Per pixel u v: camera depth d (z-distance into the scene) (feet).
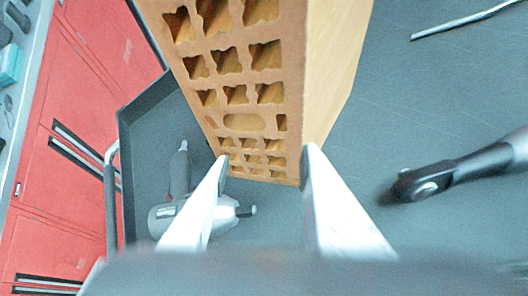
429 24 0.767
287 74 0.519
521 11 0.657
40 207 3.413
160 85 1.366
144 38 3.586
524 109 0.645
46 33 2.662
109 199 1.694
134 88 3.798
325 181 0.310
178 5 0.478
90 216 4.149
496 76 0.677
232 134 0.818
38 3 2.592
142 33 3.536
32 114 2.880
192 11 0.477
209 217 0.367
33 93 2.794
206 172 1.241
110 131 3.780
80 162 3.655
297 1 0.389
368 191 0.835
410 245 0.763
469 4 0.717
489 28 0.690
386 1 0.836
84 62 3.088
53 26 2.693
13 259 3.417
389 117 0.813
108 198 1.694
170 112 1.417
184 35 0.556
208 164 1.236
